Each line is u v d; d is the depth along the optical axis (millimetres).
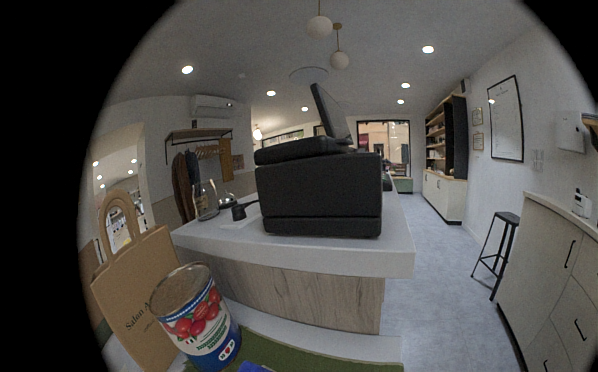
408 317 1110
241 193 2572
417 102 3102
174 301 132
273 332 262
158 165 970
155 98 579
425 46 1071
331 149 211
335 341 250
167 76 477
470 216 2187
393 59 1478
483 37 542
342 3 567
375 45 1204
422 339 922
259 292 285
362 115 4529
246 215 363
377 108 3828
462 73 1404
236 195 2455
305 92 2466
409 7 541
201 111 1329
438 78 1776
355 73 1925
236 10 326
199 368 143
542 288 465
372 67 1736
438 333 934
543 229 504
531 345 421
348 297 238
